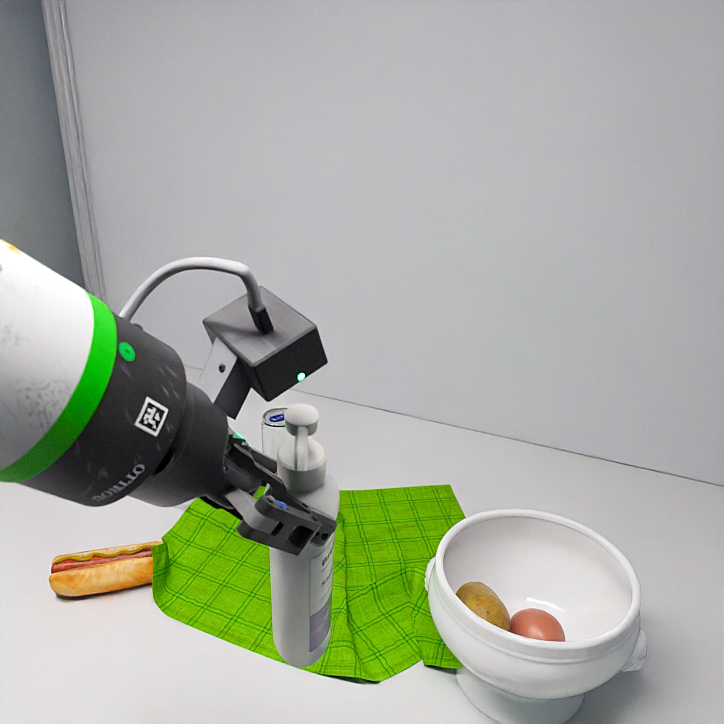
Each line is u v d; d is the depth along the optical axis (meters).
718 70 0.979
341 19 1.153
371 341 1.368
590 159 1.087
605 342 1.188
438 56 1.116
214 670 0.836
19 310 0.300
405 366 1.359
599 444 1.264
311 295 1.381
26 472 0.330
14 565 0.989
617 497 1.168
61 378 0.315
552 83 1.067
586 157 1.088
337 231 1.305
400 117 1.177
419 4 1.098
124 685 0.814
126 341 0.355
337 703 0.799
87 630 0.887
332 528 0.489
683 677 0.842
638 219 1.094
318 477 0.499
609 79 1.035
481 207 1.182
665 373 1.169
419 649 0.862
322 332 1.404
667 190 1.062
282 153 1.288
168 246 1.472
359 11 1.137
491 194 1.168
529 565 0.892
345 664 0.825
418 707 0.796
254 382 0.416
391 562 1.011
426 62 1.127
